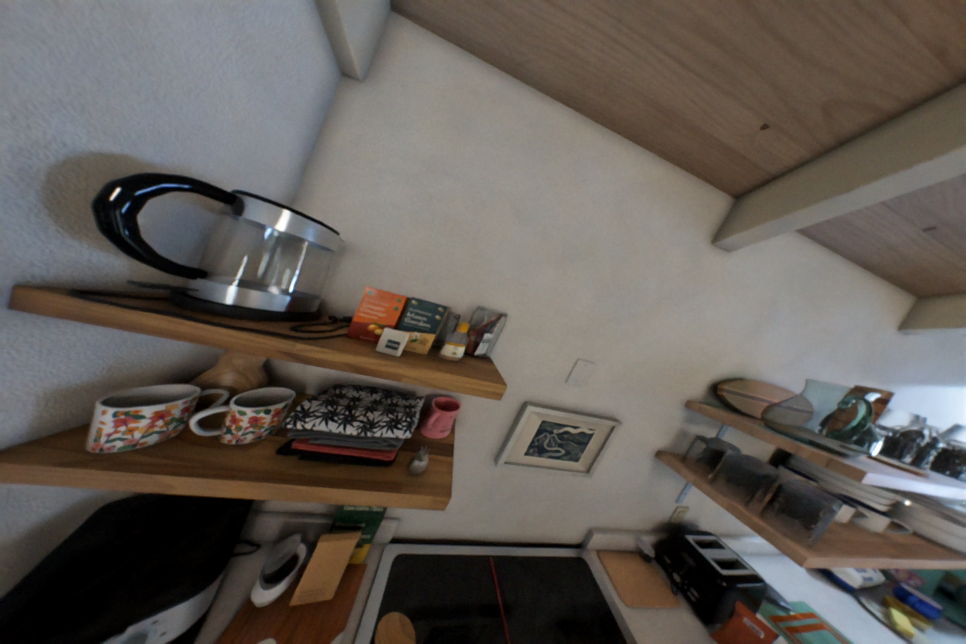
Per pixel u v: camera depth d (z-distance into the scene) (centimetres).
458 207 48.9
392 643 41.7
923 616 83.6
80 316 21.8
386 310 34.4
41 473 23.5
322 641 40.3
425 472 36.8
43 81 18.0
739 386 70.9
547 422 61.1
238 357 38.4
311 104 38.4
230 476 27.6
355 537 47.0
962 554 59.3
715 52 37.0
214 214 32.4
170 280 31.1
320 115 40.8
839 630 69.6
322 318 42.7
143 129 23.5
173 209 28.2
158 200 26.7
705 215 60.4
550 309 57.3
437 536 63.9
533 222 52.4
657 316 63.7
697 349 68.6
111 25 19.6
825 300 74.8
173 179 22.8
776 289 69.9
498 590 55.0
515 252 52.9
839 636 67.6
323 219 44.7
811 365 79.5
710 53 37.2
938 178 36.3
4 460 23.0
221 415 37.0
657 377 67.8
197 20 23.7
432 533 63.4
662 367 67.4
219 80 27.1
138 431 27.3
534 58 42.7
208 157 29.2
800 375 79.5
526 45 41.2
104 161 22.2
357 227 46.1
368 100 42.5
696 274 63.4
